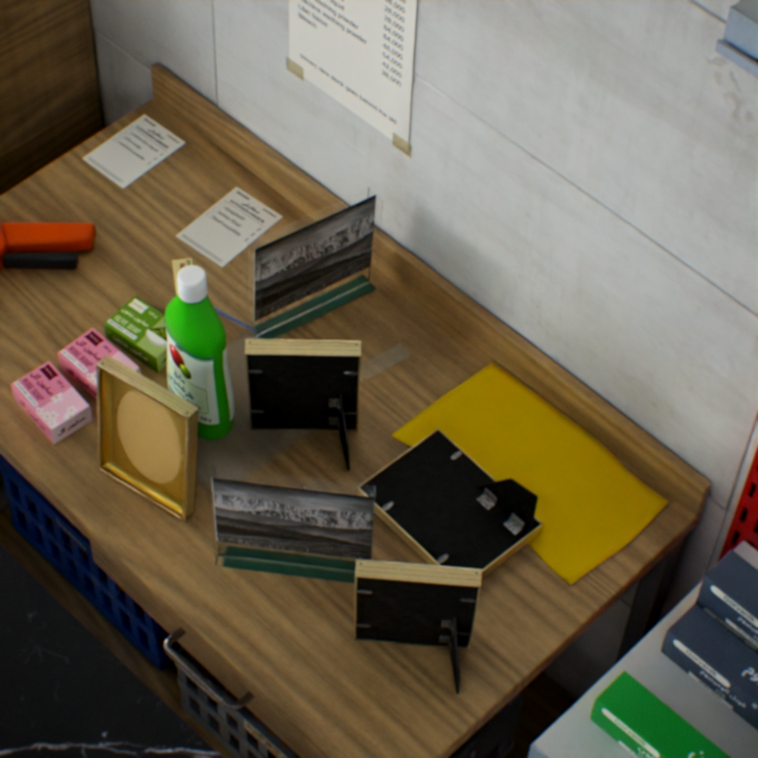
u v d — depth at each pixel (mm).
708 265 1891
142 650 2712
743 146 1743
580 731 1928
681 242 1903
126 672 1935
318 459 2190
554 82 1905
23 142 2650
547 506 2155
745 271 1851
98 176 2468
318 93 2264
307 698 1992
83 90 2681
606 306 2073
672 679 1969
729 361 1960
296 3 2178
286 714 1981
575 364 2191
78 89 2671
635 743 1888
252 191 2457
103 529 2120
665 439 2139
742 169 1764
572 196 1999
